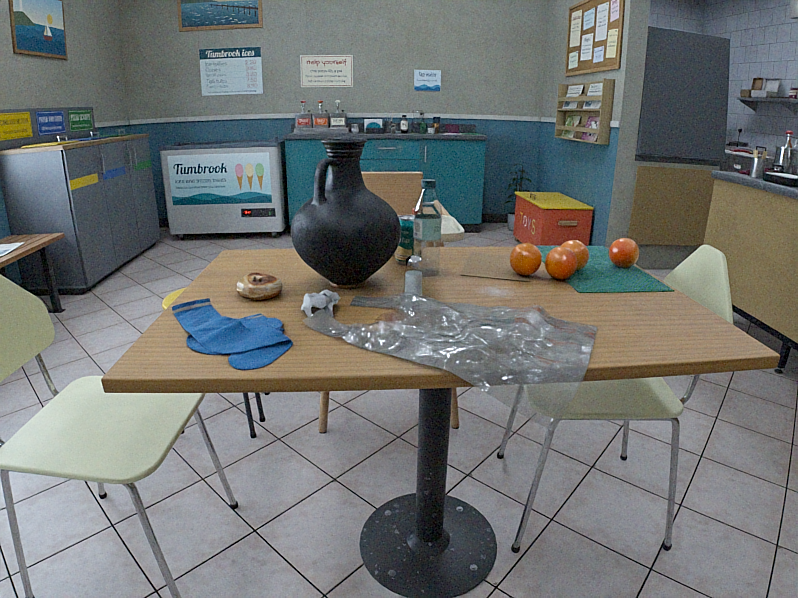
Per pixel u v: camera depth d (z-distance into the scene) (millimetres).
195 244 4246
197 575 1162
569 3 3928
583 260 1121
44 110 3132
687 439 1697
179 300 963
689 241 3551
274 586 1148
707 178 3376
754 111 5000
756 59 4856
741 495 1405
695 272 1195
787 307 2021
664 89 3200
